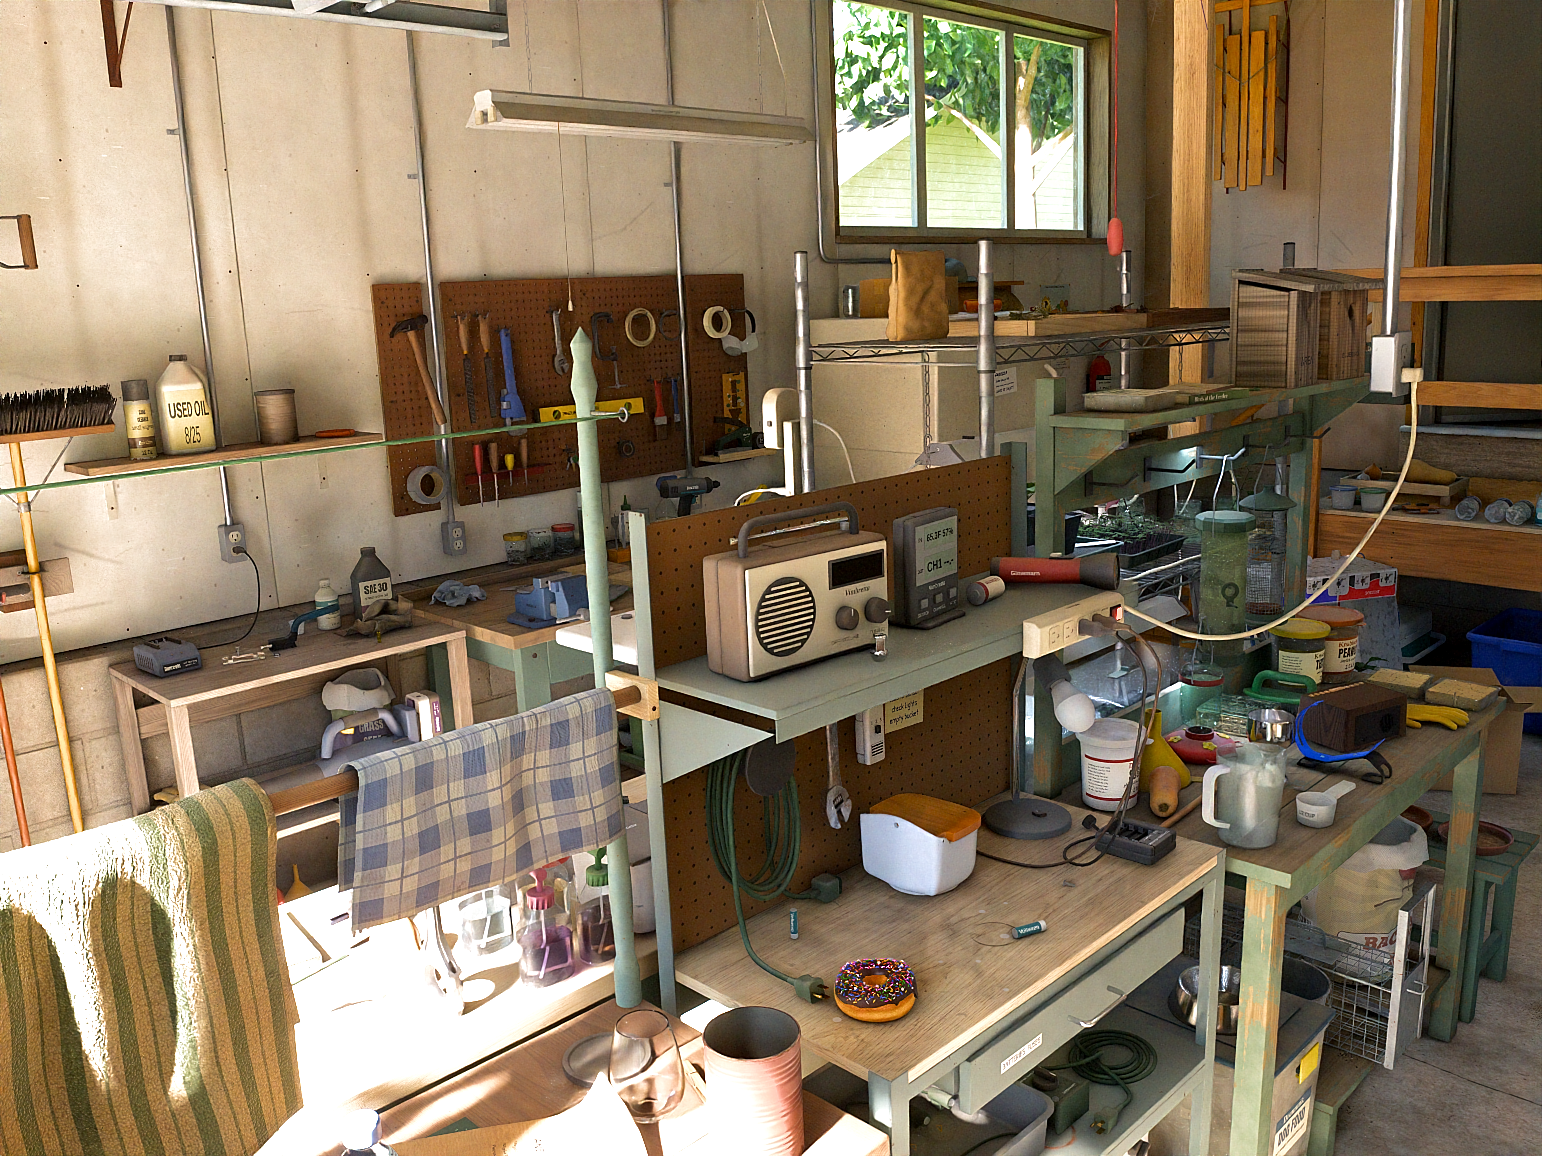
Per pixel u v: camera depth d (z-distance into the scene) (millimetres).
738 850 1806
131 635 3390
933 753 2103
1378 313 4849
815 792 1907
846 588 1639
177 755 2973
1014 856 2005
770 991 1643
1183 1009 2335
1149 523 2898
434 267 3883
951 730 2130
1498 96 5702
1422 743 2507
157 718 3320
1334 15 5857
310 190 3577
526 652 3486
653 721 1634
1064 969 1684
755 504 1742
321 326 3655
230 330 3472
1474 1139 2575
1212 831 2155
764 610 1550
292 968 1730
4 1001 1032
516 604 3568
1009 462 2148
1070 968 1695
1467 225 5824
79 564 3273
